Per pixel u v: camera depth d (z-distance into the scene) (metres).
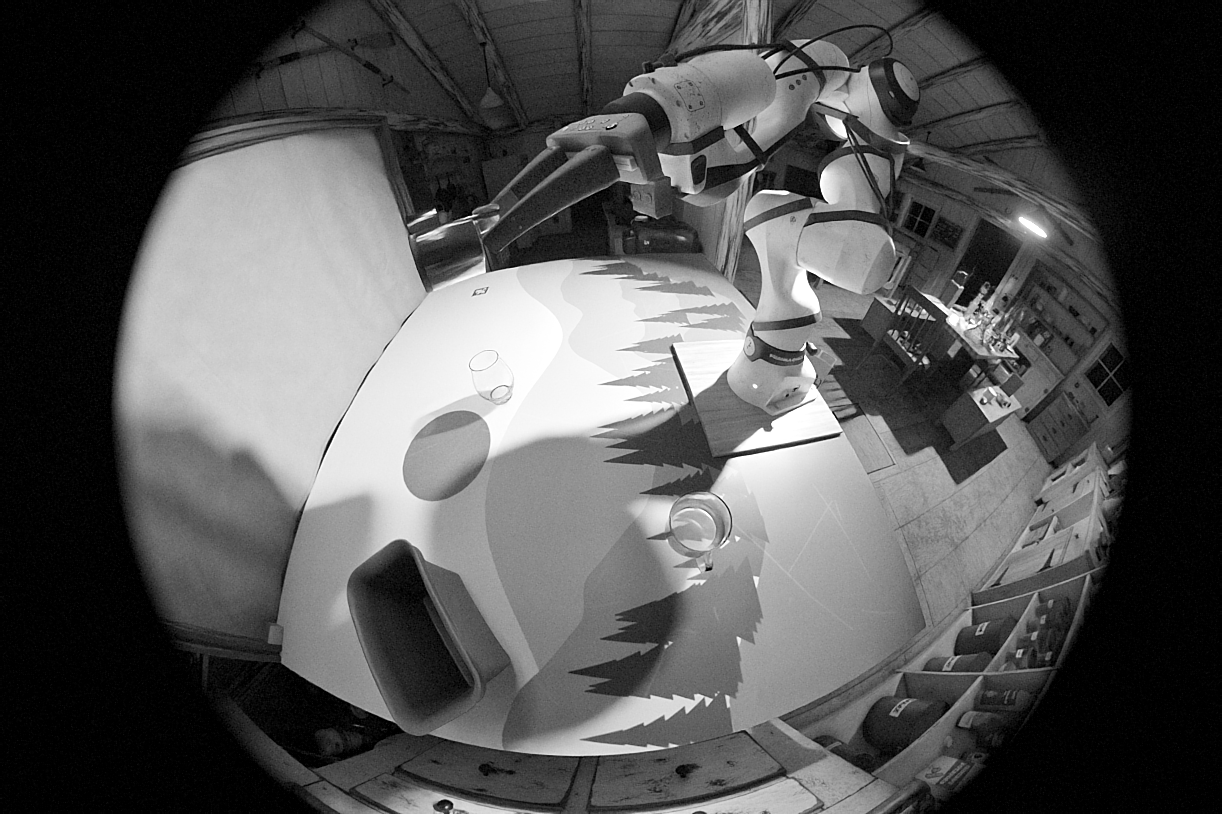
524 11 0.765
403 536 0.368
